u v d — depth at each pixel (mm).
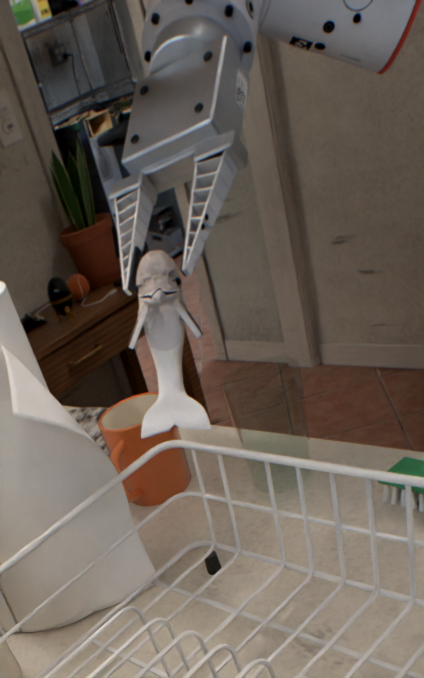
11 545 638
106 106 5008
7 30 1881
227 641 611
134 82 4819
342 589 612
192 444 616
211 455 859
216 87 464
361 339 2894
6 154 1990
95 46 5236
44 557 647
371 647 520
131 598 661
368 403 2720
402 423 2539
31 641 703
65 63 5145
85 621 698
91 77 5299
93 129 4524
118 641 659
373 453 748
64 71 5157
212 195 461
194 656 611
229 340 3391
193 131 469
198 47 482
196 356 3632
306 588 628
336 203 2612
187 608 661
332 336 2981
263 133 2595
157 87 497
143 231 503
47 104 5150
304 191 2668
